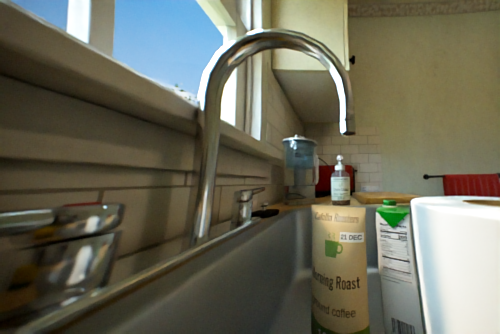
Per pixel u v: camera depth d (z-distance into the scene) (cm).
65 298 10.6
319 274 25.3
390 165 121.0
